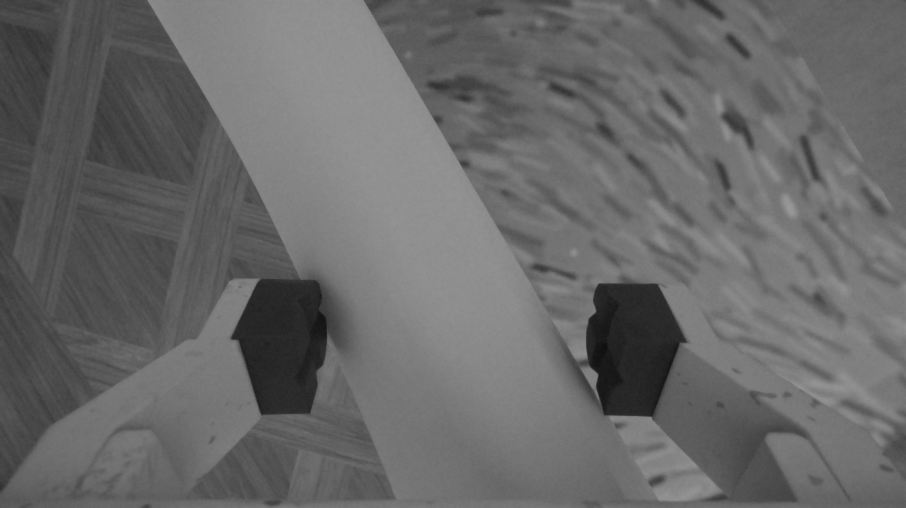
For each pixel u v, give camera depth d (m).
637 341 0.081
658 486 0.290
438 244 0.091
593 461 0.086
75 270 0.316
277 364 0.083
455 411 0.083
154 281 0.312
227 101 0.110
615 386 0.087
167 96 0.306
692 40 0.278
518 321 0.091
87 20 0.308
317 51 0.098
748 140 0.277
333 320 0.098
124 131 0.309
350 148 0.093
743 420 0.074
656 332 0.083
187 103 0.305
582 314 0.290
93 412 0.067
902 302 0.274
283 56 0.097
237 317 0.084
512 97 0.288
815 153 0.274
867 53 1.103
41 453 0.062
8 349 0.323
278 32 0.098
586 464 0.085
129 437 0.064
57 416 0.322
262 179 0.107
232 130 0.114
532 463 0.082
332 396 0.304
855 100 1.109
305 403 0.089
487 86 0.289
